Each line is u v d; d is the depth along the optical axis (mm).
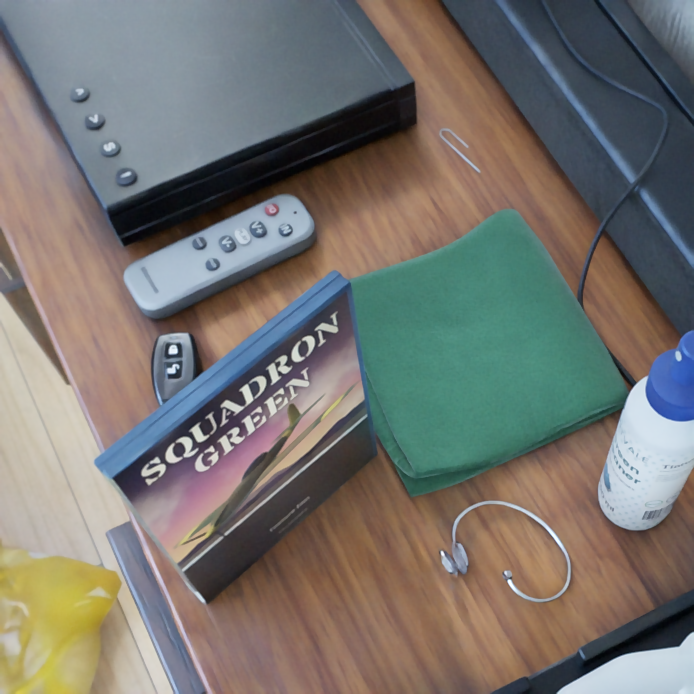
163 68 652
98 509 1330
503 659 549
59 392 1396
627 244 634
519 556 572
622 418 497
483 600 562
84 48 657
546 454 598
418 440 580
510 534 577
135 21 668
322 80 652
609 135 620
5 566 1219
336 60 659
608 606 562
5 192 662
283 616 555
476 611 559
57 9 670
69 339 620
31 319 742
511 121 698
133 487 416
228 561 537
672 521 583
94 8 671
